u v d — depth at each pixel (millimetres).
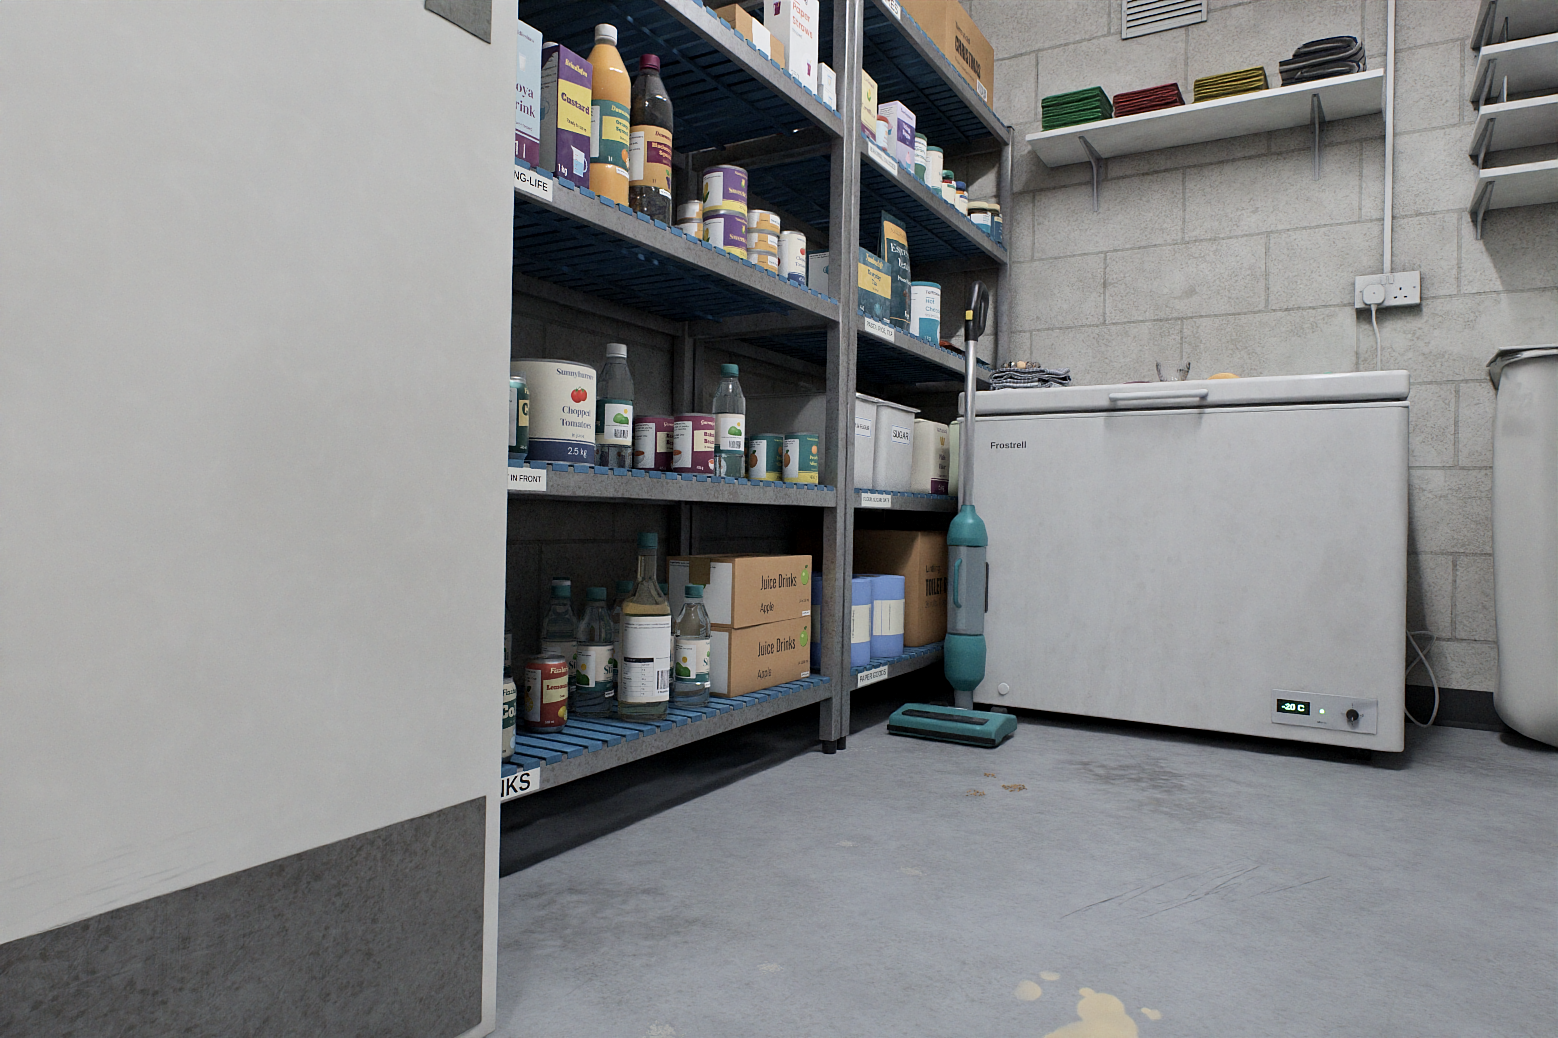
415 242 842
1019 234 3129
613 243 1638
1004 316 3094
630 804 1701
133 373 649
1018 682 2450
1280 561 2154
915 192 2440
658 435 1741
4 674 589
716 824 1600
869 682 2245
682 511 2301
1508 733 2453
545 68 1377
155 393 661
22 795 598
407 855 843
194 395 684
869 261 2244
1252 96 2560
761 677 1904
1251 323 2779
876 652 2387
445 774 879
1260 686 2170
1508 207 2480
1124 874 1410
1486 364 2498
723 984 1054
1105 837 1574
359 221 795
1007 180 3096
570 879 1347
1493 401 2489
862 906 1274
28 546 599
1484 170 2270
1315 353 2696
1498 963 1143
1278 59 2754
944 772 1961
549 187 1334
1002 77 3166
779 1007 1007
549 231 1591
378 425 813
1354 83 2458
